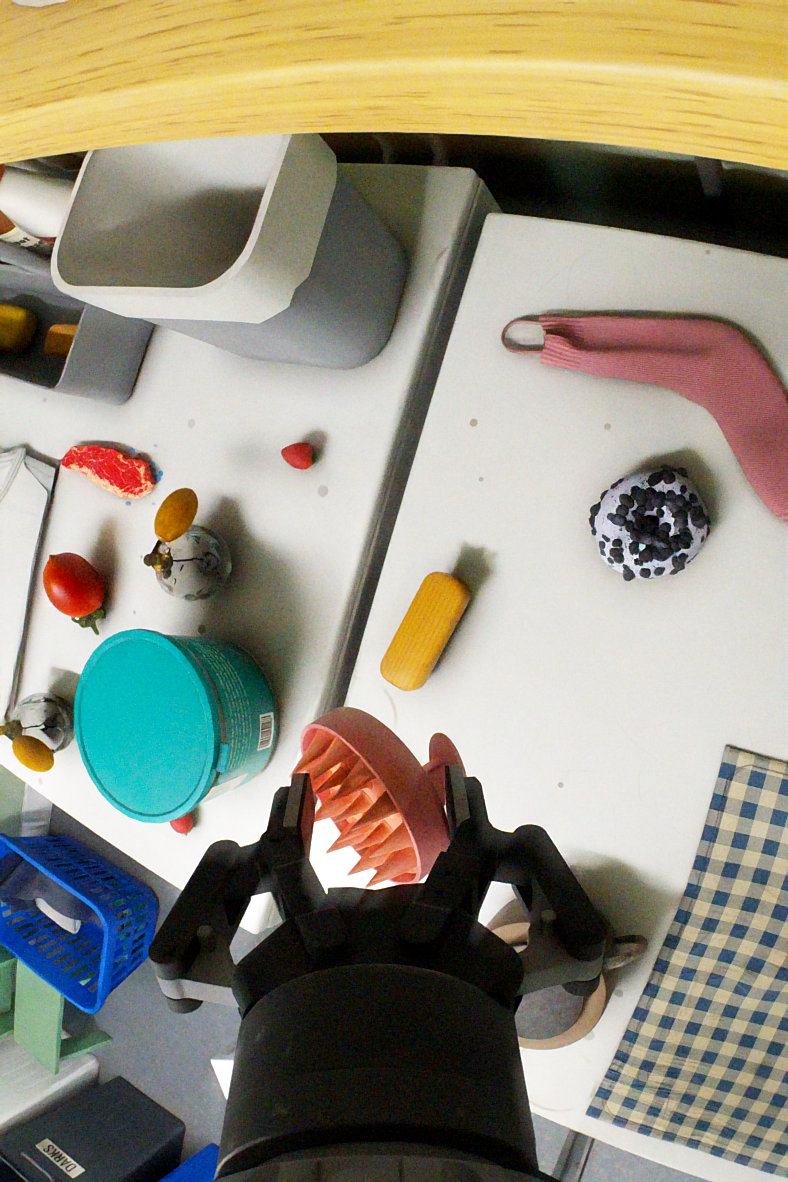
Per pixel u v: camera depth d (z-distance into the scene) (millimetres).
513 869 242
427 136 672
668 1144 487
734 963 479
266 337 522
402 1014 148
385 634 601
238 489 658
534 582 553
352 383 615
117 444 723
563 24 100
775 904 471
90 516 736
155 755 557
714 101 96
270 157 496
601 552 512
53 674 753
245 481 655
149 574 698
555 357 539
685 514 479
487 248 575
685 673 507
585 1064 519
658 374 510
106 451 716
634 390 526
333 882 614
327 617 617
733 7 89
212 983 192
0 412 812
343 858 610
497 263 571
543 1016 467
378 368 605
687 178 686
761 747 483
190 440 683
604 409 535
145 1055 1984
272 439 645
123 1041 2022
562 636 543
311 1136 122
